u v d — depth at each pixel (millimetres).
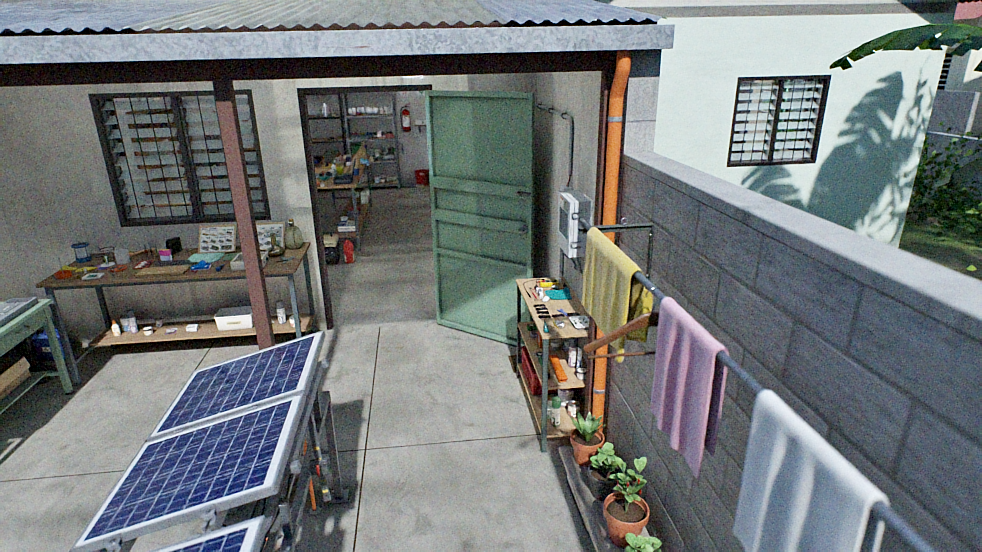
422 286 6145
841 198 6277
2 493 3313
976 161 3025
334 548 2890
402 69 2610
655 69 2681
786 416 1129
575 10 3048
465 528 2993
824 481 1024
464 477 3355
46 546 2941
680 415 1585
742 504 1301
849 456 1399
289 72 2562
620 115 2721
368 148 10806
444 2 3487
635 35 2503
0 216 4535
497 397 4129
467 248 4848
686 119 5785
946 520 1141
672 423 1643
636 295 1981
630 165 2713
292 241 4649
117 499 1986
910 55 5814
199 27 2448
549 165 4402
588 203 3343
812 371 1515
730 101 5772
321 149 10718
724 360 1354
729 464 1970
